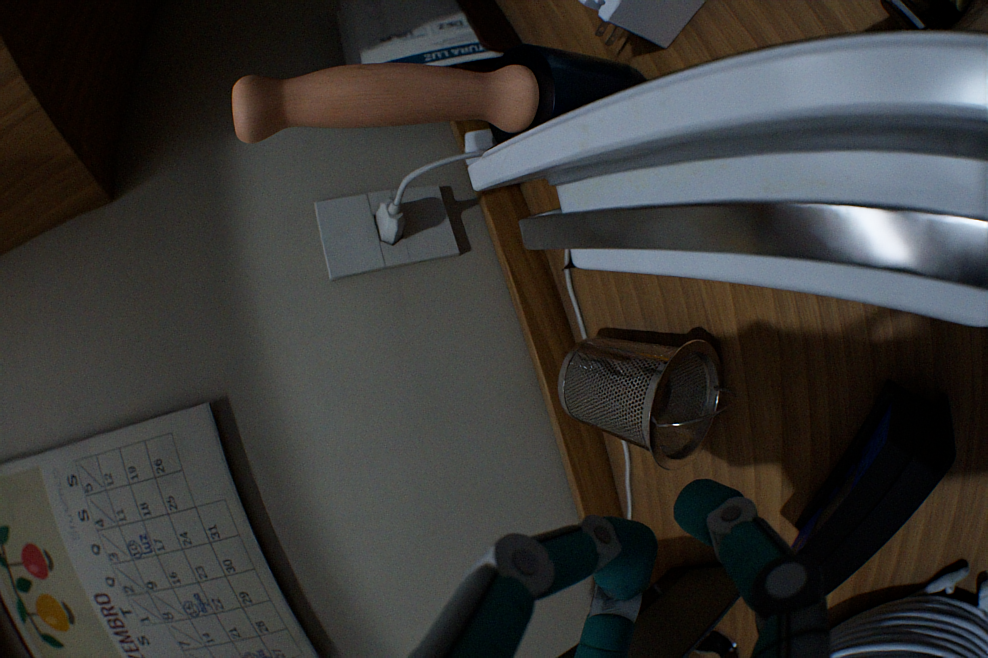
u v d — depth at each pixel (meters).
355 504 0.265
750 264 0.091
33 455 0.146
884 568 0.103
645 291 0.265
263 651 0.197
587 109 0.084
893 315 0.106
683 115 0.059
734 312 0.200
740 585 0.064
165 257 0.232
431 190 0.330
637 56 0.194
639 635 0.192
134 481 0.187
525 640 0.295
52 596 0.114
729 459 0.223
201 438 0.219
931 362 0.087
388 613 0.255
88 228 0.197
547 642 0.303
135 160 0.222
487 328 0.338
